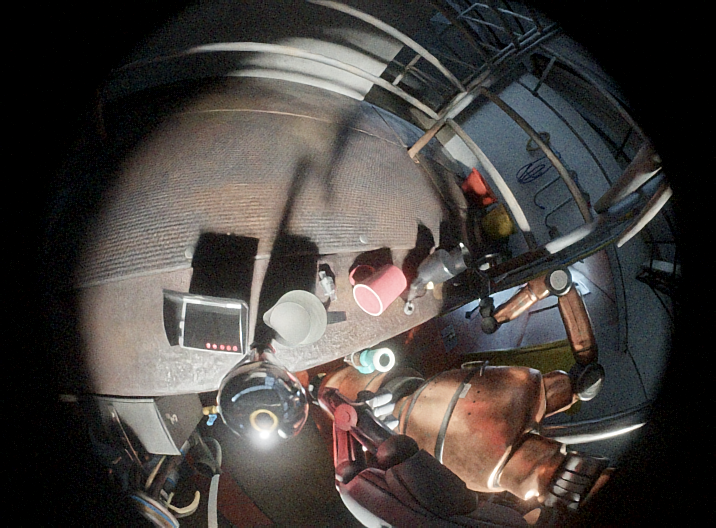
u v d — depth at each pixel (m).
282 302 0.334
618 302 0.752
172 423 0.155
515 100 0.772
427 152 1.111
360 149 0.651
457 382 0.388
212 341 0.232
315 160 0.500
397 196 0.638
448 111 0.602
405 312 0.487
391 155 0.766
